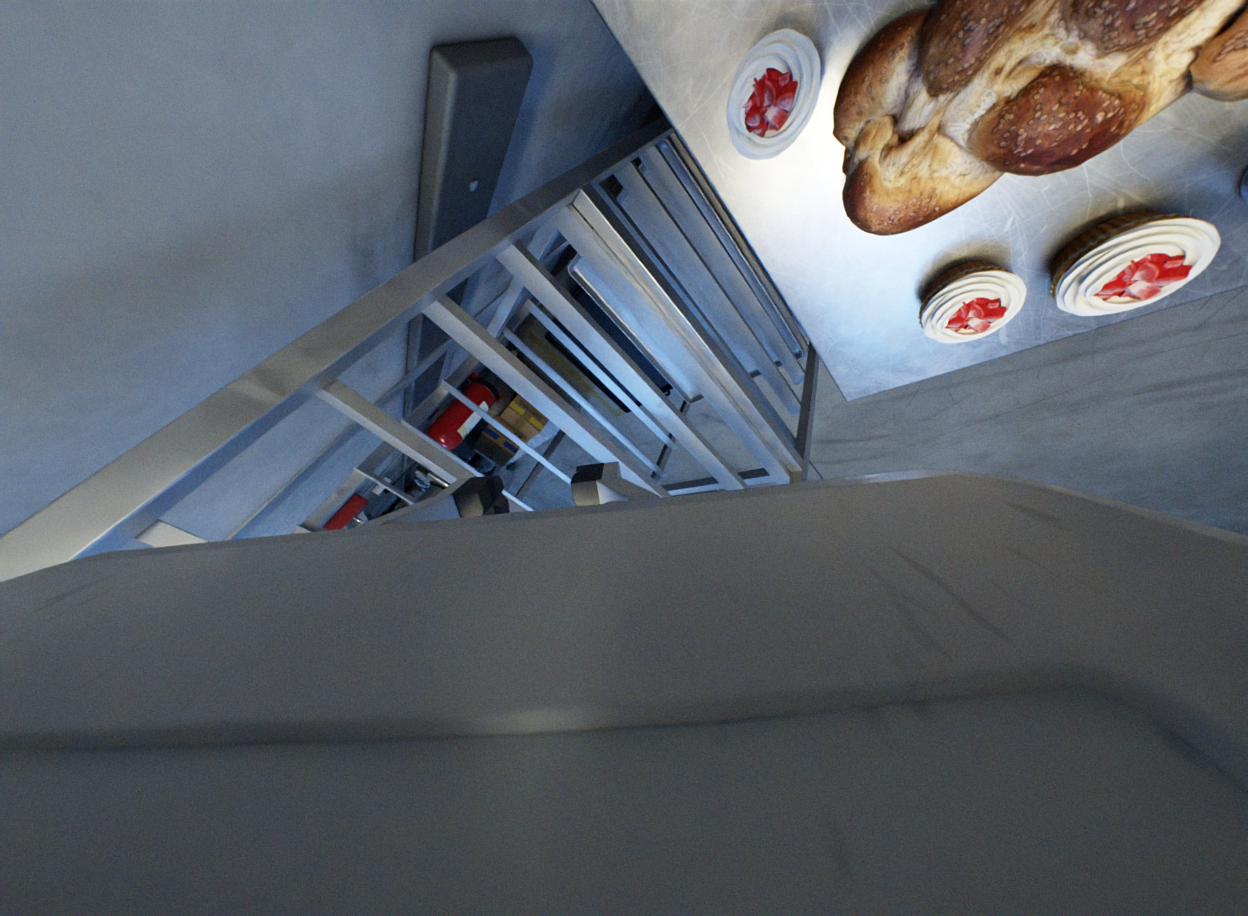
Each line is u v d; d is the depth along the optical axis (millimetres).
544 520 53
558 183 368
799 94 202
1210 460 964
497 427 755
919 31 171
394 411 839
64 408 187
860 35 199
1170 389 876
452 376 721
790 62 194
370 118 224
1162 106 156
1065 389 987
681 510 51
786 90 200
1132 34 134
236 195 188
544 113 410
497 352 308
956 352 321
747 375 620
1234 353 768
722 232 747
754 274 772
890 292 305
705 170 290
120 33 115
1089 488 1203
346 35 176
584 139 584
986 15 145
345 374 470
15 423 171
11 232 126
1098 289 212
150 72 128
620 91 555
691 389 1199
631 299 475
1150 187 197
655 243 831
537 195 345
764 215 299
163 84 133
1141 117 157
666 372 1177
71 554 133
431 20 209
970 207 239
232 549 56
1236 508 1036
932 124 187
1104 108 150
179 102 141
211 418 167
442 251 267
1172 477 1048
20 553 125
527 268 359
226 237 200
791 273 329
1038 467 1225
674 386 1198
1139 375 882
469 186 346
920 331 320
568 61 368
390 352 553
